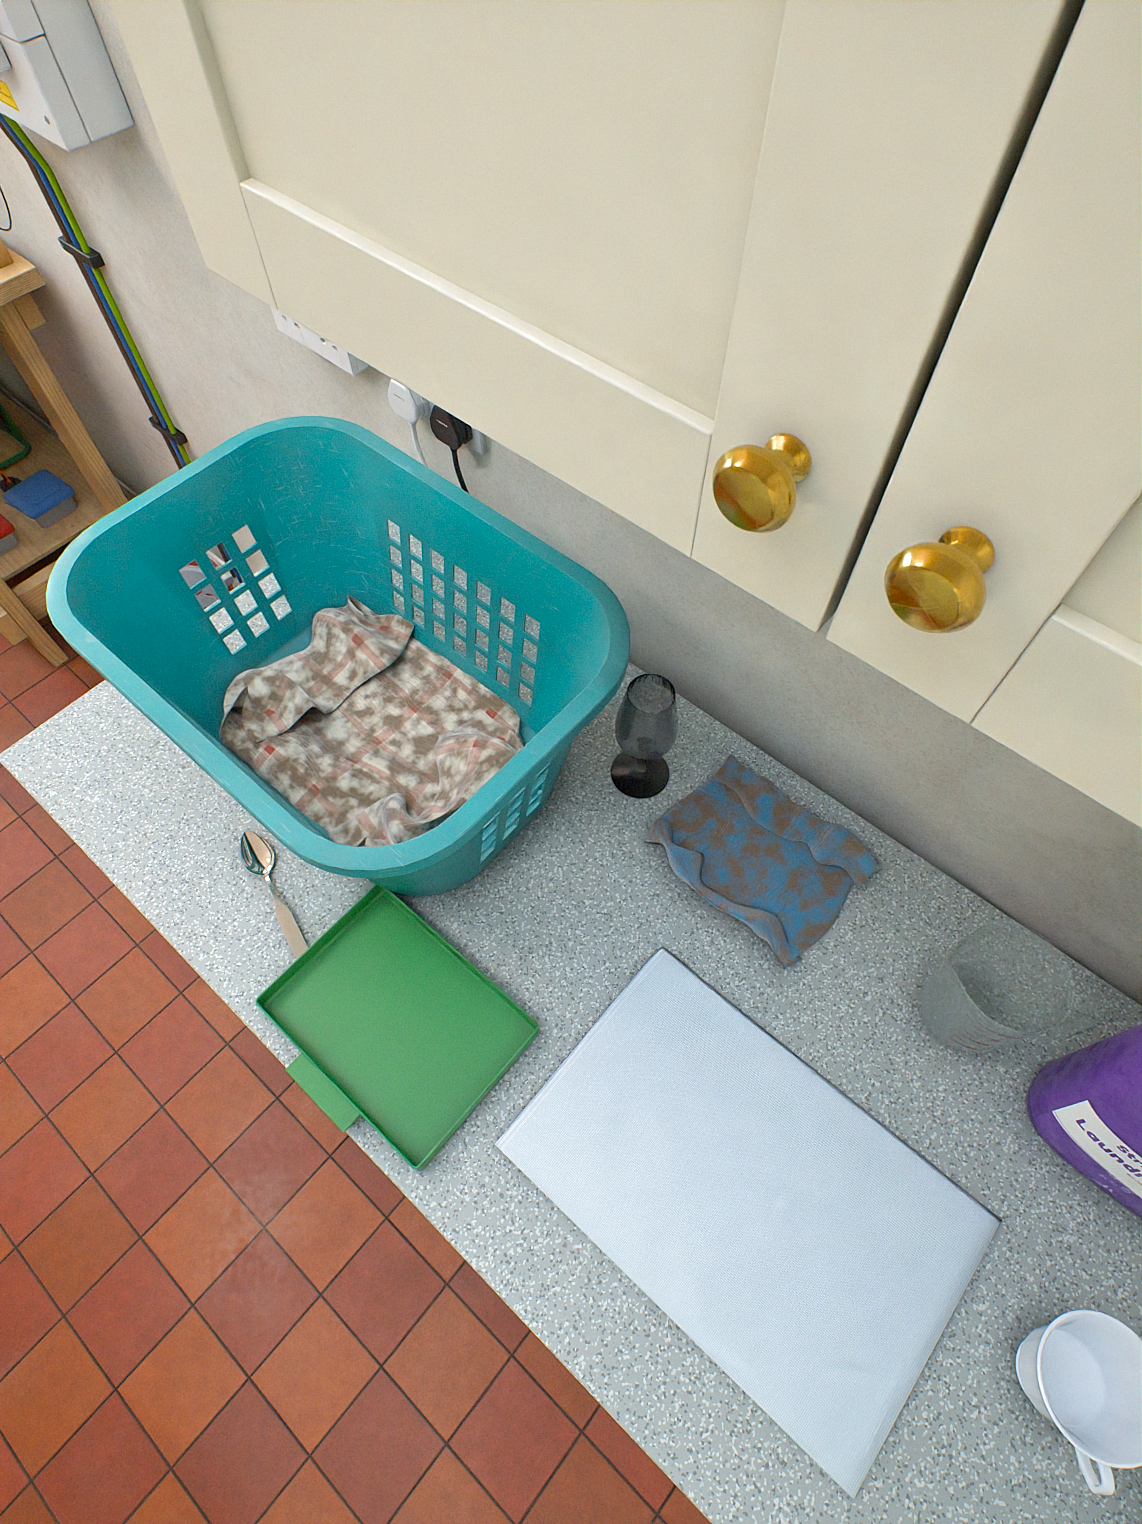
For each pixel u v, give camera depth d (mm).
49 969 1740
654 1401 653
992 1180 731
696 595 924
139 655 847
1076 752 323
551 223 333
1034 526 273
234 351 1286
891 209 239
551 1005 809
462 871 815
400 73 334
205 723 928
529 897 866
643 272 319
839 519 325
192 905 862
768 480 297
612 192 305
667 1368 664
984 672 327
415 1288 1453
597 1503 1307
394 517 905
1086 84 194
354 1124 755
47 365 1716
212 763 670
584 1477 1323
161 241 1209
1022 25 194
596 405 373
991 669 323
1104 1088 645
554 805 920
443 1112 757
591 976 823
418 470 844
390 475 866
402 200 381
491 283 378
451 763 917
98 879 1842
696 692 1053
